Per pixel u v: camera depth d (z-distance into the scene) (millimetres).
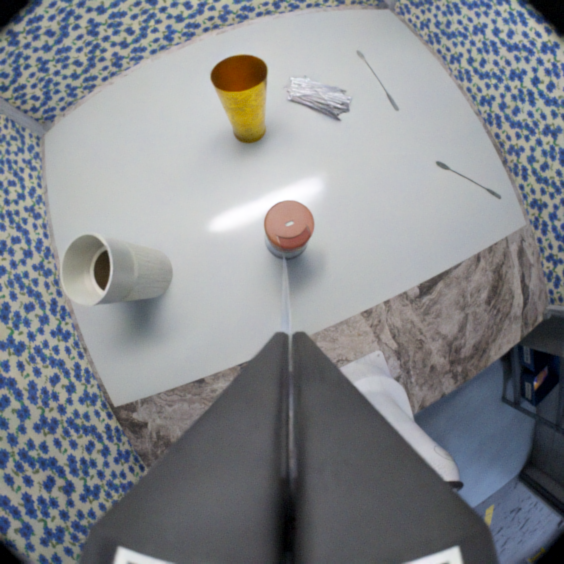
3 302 269
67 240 428
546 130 272
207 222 428
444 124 425
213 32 423
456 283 433
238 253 429
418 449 200
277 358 89
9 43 137
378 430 57
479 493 1169
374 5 420
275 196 428
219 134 426
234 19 405
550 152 291
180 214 428
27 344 297
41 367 310
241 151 426
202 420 63
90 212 427
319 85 416
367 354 434
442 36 364
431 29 375
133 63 415
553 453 905
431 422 1157
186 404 435
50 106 377
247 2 361
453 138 426
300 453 55
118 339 431
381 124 426
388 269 430
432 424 1157
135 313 430
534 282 433
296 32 421
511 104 323
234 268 429
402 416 277
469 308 433
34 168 399
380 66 423
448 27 327
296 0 384
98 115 424
